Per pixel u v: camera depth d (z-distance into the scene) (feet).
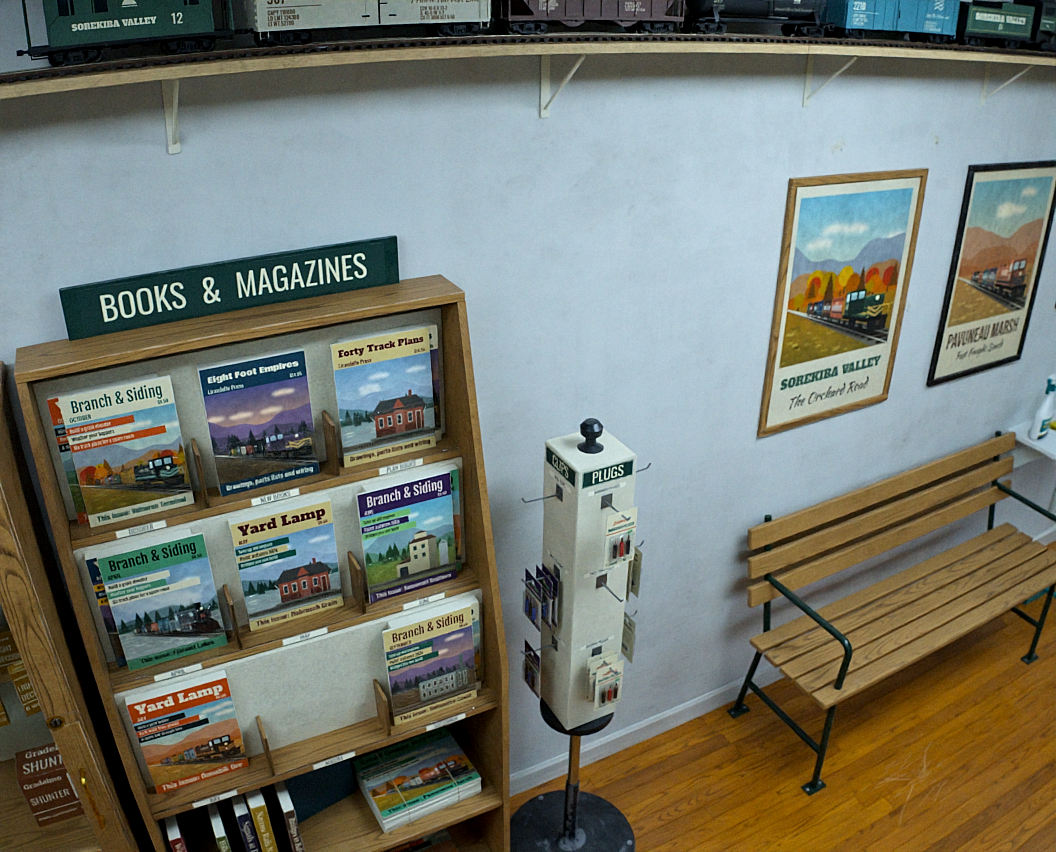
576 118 6.183
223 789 5.904
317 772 6.927
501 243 6.325
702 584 9.071
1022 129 8.635
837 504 9.303
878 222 8.086
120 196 4.960
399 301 5.632
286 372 5.631
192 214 5.213
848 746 9.570
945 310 9.109
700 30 5.786
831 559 9.460
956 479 10.287
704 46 5.626
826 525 9.726
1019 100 8.428
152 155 4.953
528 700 8.543
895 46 6.673
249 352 5.569
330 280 5.707
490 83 5.772
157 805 5.735
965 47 7.102
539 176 6.242
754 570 8.921
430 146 5.765
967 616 9.356
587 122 6.238
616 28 6.025
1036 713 9.867
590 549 6.465
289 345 5.682
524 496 7.416
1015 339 10.118
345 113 5.404
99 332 5.117
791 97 7.008
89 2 4.003
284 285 5.571
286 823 6.261
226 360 5.481
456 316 5.880
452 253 6.175
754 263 7.565
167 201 5.107
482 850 8.008
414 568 6.373
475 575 6.630
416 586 6.440
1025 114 8.564
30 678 4.530
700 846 8.434
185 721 5.681
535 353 6.866
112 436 5.225
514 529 7.516
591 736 9.288
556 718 7.391
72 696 4.784
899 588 9.913
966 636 11.185
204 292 5.337
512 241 6.361
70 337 5.041
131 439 5.291
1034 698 10.095
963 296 9.228
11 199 4.660
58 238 4.880
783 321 8.004
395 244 5.821
